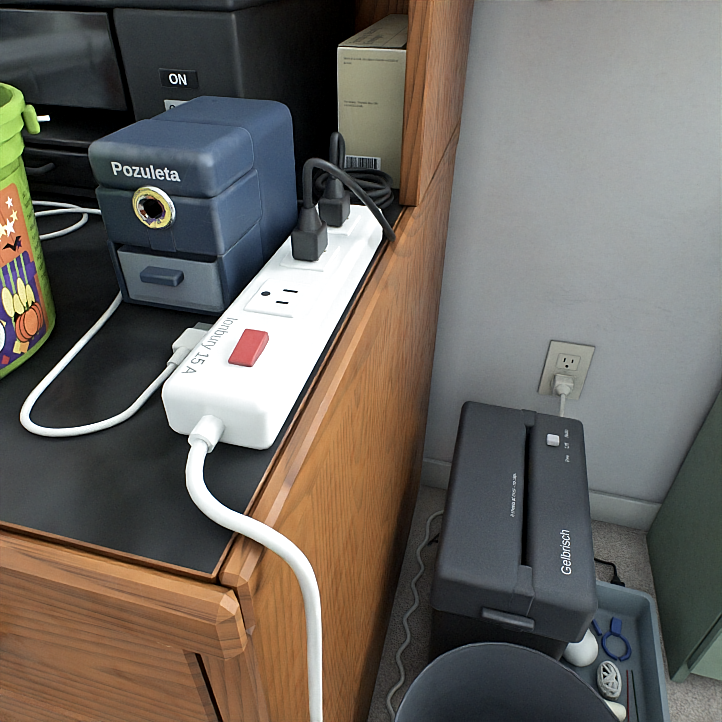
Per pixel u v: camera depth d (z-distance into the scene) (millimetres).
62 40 415
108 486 238
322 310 301
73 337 326
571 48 689
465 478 737
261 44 423
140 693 293
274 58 448
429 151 497
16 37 422
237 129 320
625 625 956
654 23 654
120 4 390
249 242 345
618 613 969
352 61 468
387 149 504
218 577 210
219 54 392
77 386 291
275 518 228
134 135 306
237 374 252
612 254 823
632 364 919
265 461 250
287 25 463
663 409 954
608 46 678
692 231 776
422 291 641
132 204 307
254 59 415
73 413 274
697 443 931
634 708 853
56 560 209
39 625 273
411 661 909
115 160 296
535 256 854
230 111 350
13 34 422
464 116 765
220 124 330
